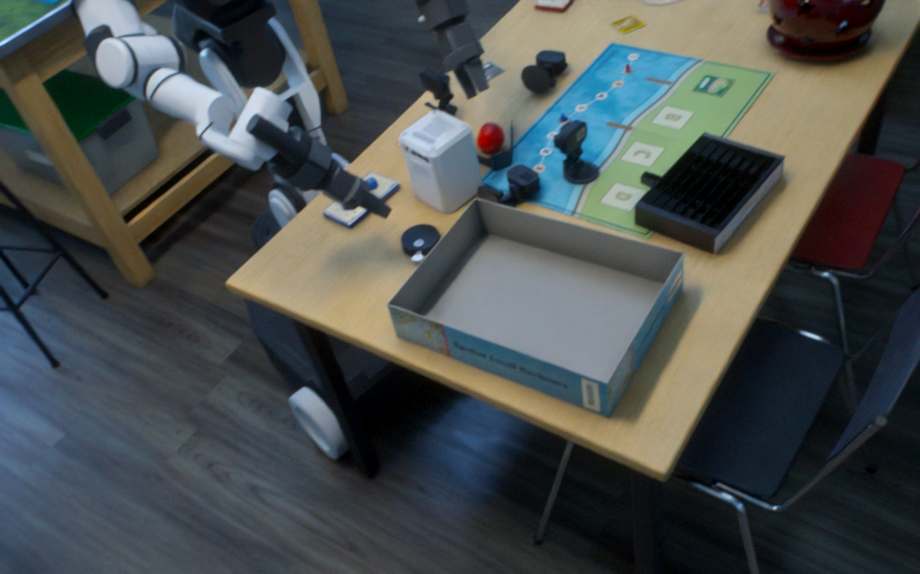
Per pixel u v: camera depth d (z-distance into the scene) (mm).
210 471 2255
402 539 2017
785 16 1733
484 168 1737
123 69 1395
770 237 1462
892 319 1509
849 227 1853
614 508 1979
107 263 2951
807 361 1628
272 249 1671
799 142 1621
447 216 1651
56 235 3116
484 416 2222
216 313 2680
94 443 2393
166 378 2520
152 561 2097
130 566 2099
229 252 2882
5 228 3200
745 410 1578
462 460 2139
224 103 1404
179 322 2680
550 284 1470
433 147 1558
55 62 2363
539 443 2135
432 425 2231
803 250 1825
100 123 2676
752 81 1777
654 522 1447
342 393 1914
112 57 1399
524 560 1928
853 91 1699
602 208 1584
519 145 1766
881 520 1858
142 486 2260
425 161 1586
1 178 3015
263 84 1793
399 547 2004
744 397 1598
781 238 1456
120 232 2688
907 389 2070
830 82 1732
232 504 2170
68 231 2870
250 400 2402
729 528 1901
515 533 1977
